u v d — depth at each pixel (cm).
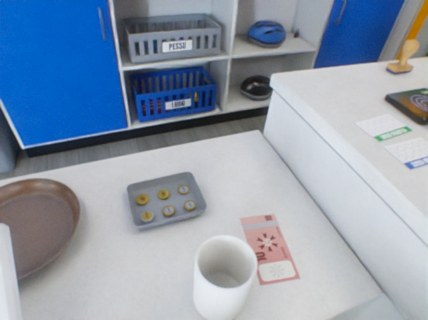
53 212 49.4
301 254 46.7
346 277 44.0
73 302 39.3
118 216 50.4
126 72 180.0
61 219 48.5
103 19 126.3
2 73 126.1
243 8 177.5
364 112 51.5
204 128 194.7
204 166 60.6
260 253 46.5
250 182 57.9
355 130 47.2
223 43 166.7
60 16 119.4
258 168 61.0
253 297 41.3
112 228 48.5
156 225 48.3
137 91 191.7
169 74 188.1
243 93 200.8
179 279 42.7
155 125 182.2
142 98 164.0
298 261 45.7
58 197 51.7
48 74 133.8
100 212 50.8
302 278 43.7
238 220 51.1
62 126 154.8
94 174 57.4
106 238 47.1
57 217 48.7
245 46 175.3
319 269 44.9
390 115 51.1
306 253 46.9
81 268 43.0
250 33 172.7
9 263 28.8
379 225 41.4
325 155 49.9
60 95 142.9
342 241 48.8
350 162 44.6
